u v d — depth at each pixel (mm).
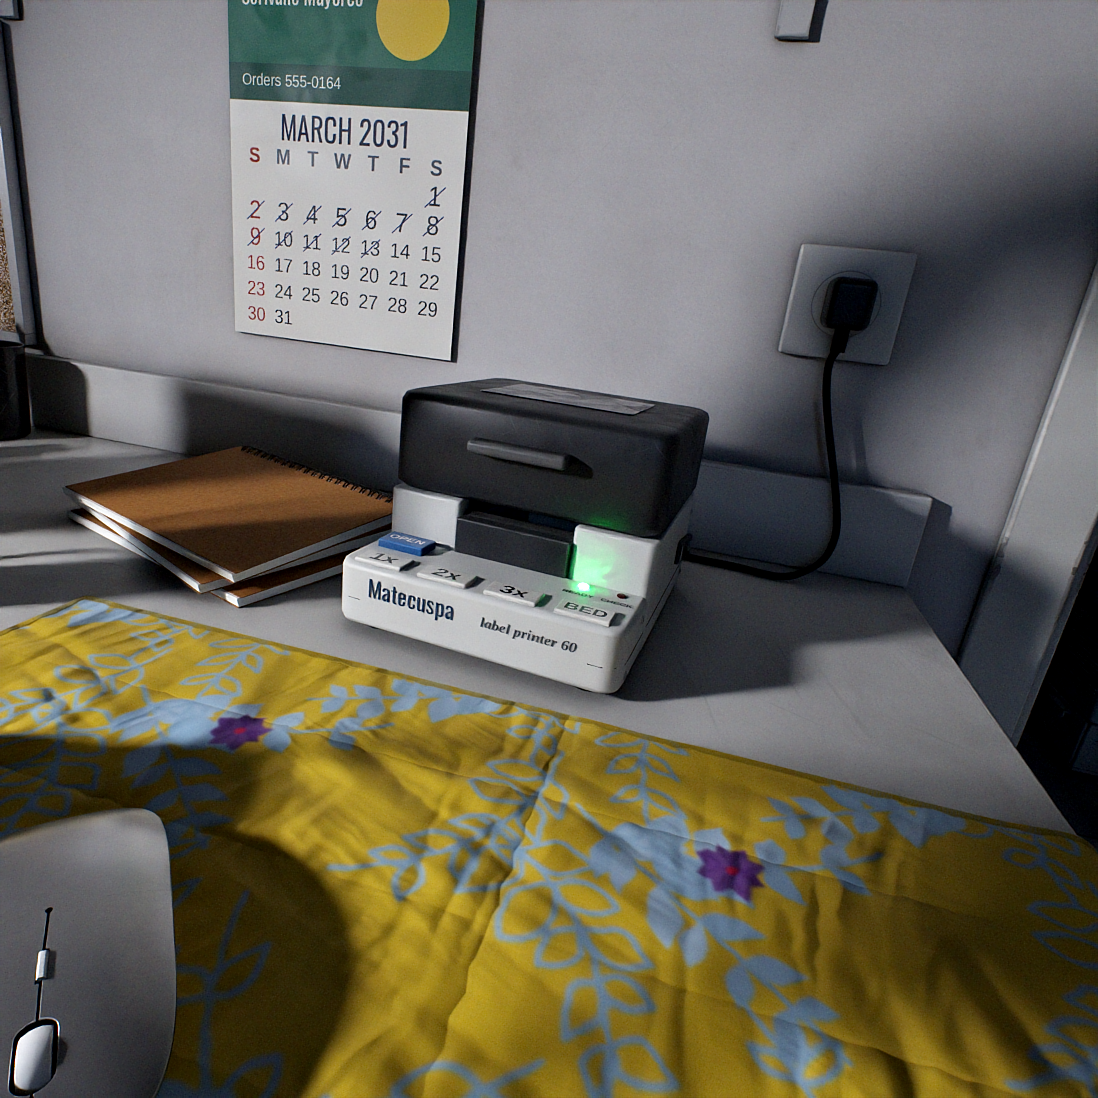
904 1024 203
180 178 659
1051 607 554
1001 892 257
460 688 350
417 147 588
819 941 228
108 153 671
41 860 196
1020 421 533
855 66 498
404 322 635
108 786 258
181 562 427
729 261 555
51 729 285
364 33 574
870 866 263
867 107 503
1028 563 549
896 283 520
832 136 513
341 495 527
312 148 612
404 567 381
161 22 621
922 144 500
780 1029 197
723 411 589
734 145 531
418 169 593
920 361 540
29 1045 151
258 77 607
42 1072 149
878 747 343
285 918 214
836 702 380
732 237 550
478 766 293
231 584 419
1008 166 491
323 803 263
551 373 618
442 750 301
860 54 495
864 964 221
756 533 593
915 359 540
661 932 224
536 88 556
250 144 626
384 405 670
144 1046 159
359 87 587
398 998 193
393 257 621
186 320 700
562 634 346
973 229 507
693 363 584
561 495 386
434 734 311
